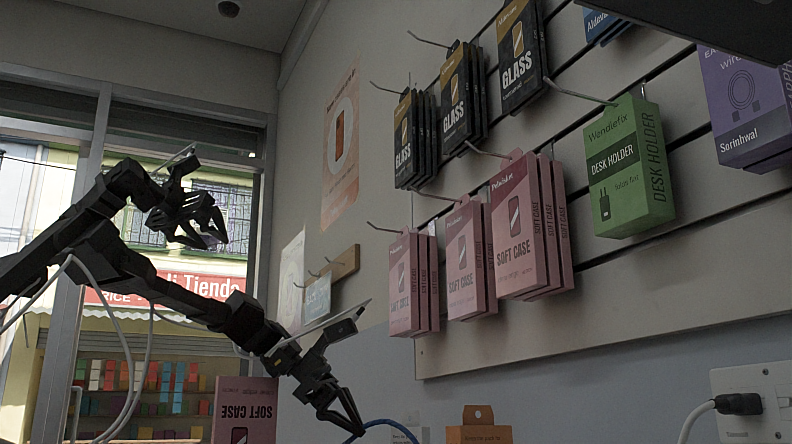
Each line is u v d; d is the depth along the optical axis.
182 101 2.743
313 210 2.143
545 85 0.914
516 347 0.938
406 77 1.521
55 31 2.605
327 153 2.070
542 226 0.827
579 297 0.824
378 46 1.738
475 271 0.969
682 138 0.717
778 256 0.580
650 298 0.714
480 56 1.111
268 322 0.986
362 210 1.691
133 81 2.679
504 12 1.019
